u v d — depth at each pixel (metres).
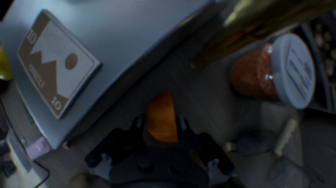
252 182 0.185
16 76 0.128
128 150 0.220
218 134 0.188
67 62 0.103
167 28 0.089
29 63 0.112
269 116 0.162
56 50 0.103
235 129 0.180
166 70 0.188
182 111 0.193
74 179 0.210
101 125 0.222
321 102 0.421
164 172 0.095
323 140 0.357
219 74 0.173
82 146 0.238
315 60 0.417
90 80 0.107
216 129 0.187
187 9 0.082
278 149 0.146
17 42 0.120
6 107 0.284
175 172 0.090
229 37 0.061
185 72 0.183
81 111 0.113
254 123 0.171
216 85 0.177
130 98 0.205
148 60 0.132
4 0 0.153
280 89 0.068
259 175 0.180
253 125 0.172
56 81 0.108
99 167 0.108
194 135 0.142
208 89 0.180
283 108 0.152
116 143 0.149
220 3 0.104
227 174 0.088
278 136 0.161
